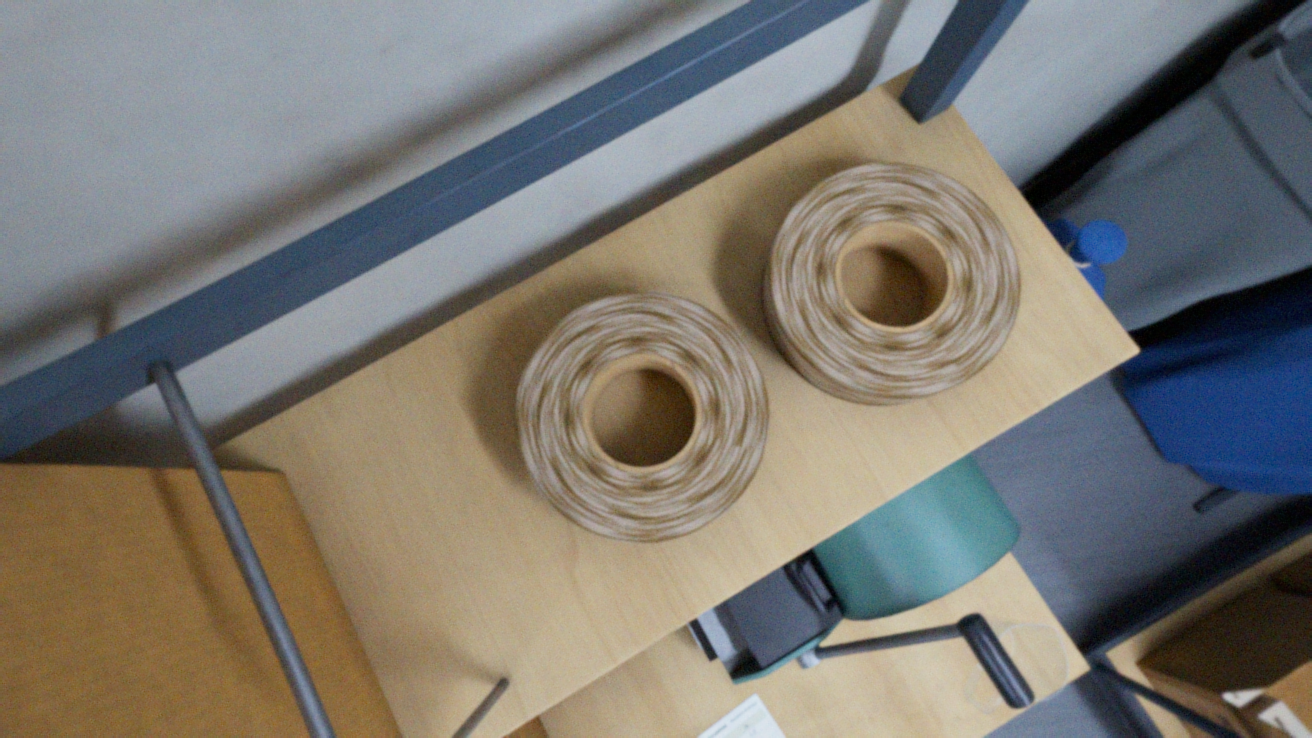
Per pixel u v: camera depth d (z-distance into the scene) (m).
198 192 0.314
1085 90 1.170
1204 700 1.442
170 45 0.247
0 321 0.327
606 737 0.943
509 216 0.488
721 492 0.448
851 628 0.964
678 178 0.586
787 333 0.468
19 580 0.277
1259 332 1.446
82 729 0.269
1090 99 1.268
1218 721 1.443
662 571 0.485
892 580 0.749
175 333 0.287
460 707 0.470
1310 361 1.336
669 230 0.534
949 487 0.754
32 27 0.222
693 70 0.312
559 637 0.478
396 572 0.488
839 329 0.468
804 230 0.482
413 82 0.322
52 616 0.281
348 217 0.295
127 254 0.327
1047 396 0.503
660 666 0.959
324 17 0.267
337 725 0.408
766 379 0.510
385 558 0.490
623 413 0.507
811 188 0.488
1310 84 1.431
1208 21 1.197
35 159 0.261
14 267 0.302
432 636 0.479
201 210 0.325
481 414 0.509
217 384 0.486
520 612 0.481
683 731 0.943
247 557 0.280
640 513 0.446
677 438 0.503
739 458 0.452
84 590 0.300
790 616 0.815
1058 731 1.738
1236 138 1.250
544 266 0.604
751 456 0.452
